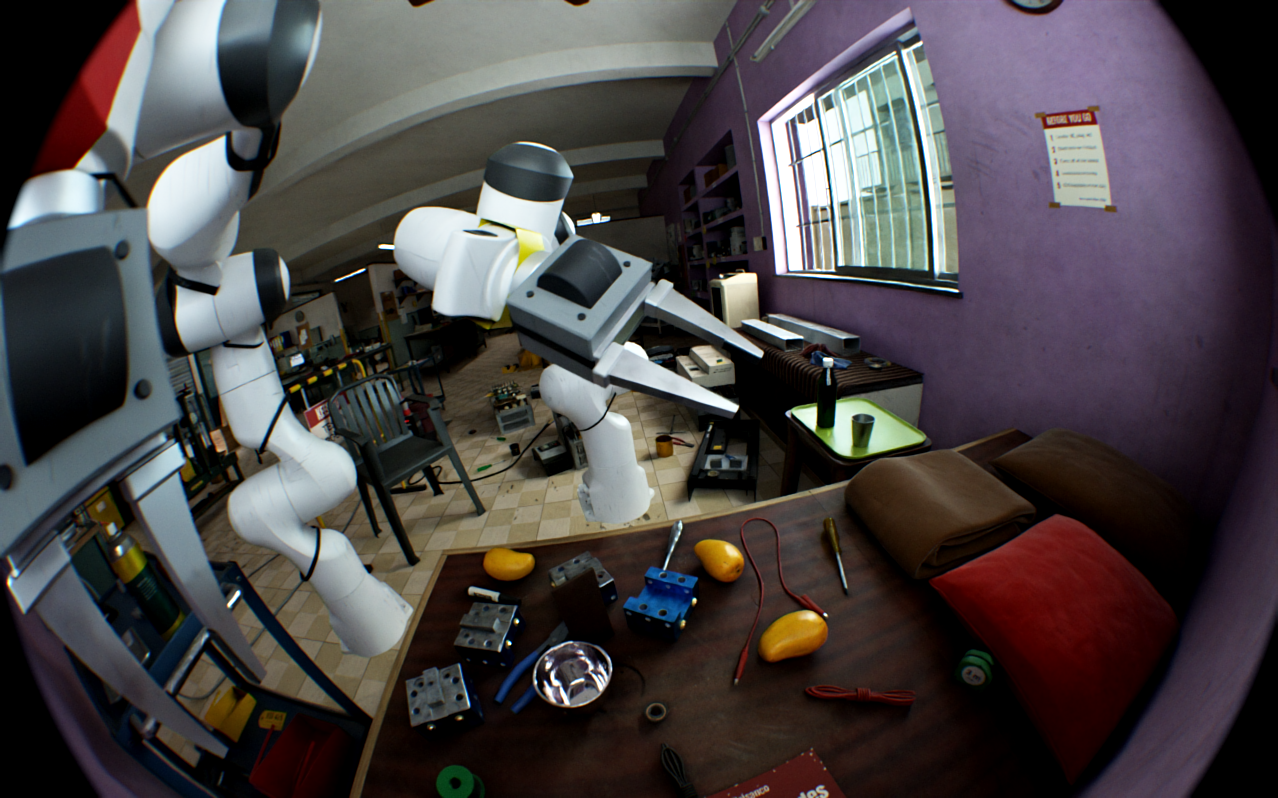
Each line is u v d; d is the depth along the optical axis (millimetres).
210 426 4055
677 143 4436
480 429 3089
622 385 277
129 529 1562
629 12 1837
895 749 287
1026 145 546
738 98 2370
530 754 367
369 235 6683
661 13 1877
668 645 534
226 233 196
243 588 350
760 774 310
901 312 1463
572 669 479
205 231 153
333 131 2171
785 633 462
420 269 300
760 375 2313
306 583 1330
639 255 6779
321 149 2214
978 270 957
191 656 173
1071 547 322
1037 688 212
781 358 1864
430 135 3292
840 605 539
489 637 514
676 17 1942
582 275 251
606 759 362
